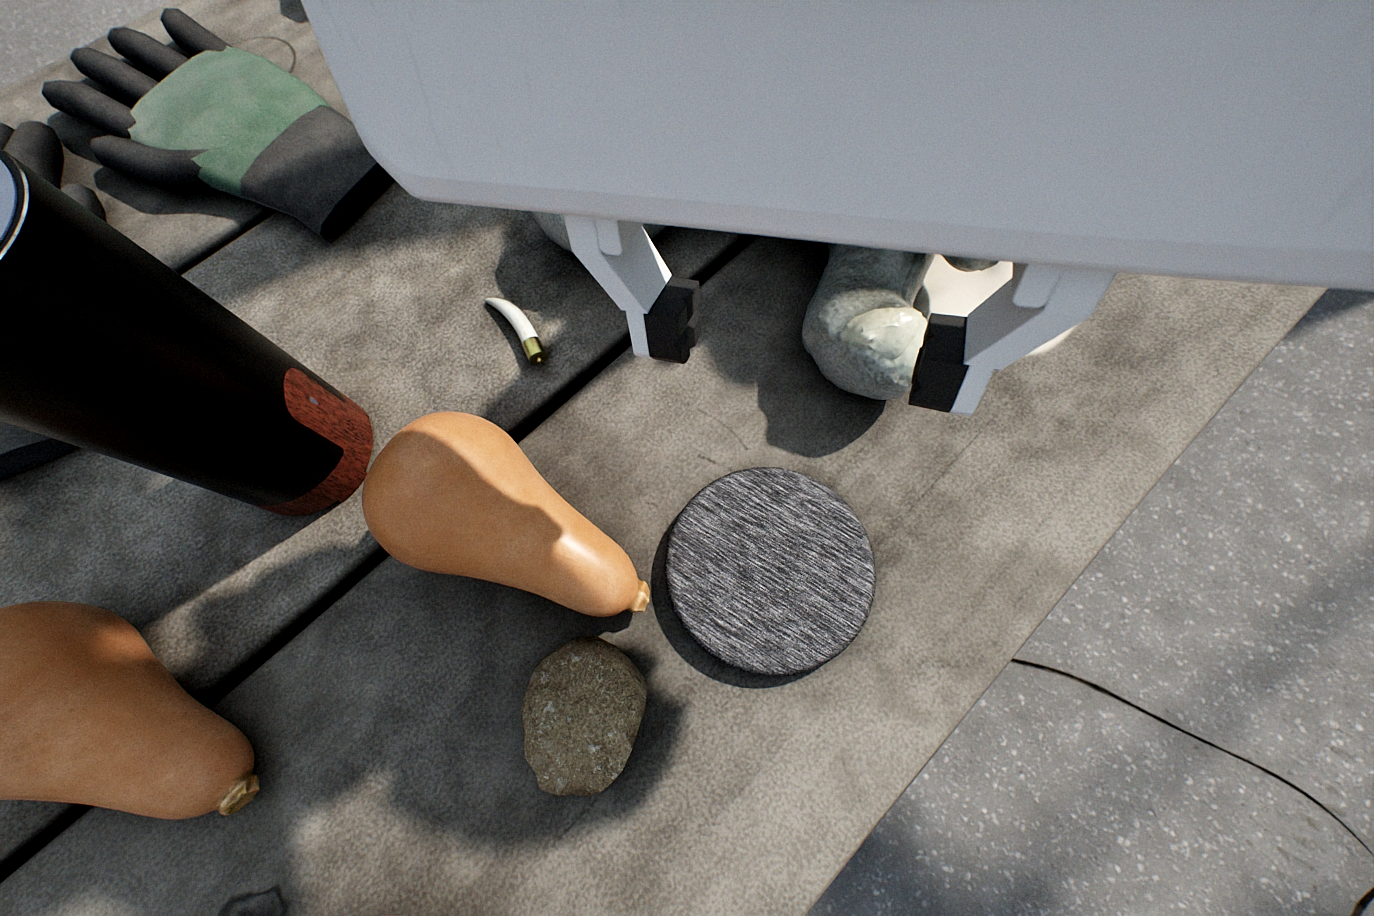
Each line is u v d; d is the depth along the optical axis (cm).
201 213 35.3
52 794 20.4
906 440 26.7
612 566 22.7
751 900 20.9
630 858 21.6
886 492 25.9
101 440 18.4
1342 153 7.3
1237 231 8.2
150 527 28.1
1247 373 26.6
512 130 11.0
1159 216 8.4
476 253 32.7
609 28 9.1
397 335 31.1
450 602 25.6
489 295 31.5
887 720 22.6
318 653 25.3
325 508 27.7
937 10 7.6
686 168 10.3
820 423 27.3
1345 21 6.6
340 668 25.0
